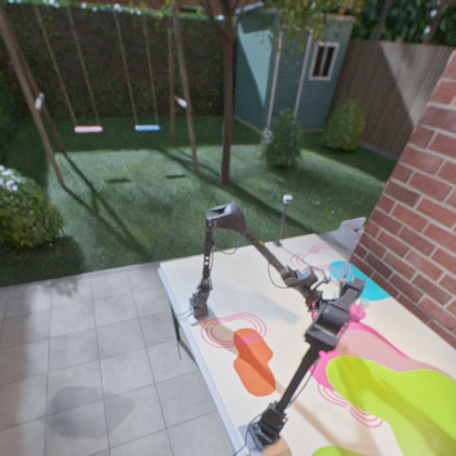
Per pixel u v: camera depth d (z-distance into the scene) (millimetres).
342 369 1192
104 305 2477
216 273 1607
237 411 1032
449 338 1396
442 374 1205
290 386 723
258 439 890
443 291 1361
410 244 1454
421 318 1510
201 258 1702
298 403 1069
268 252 1046
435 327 1449
